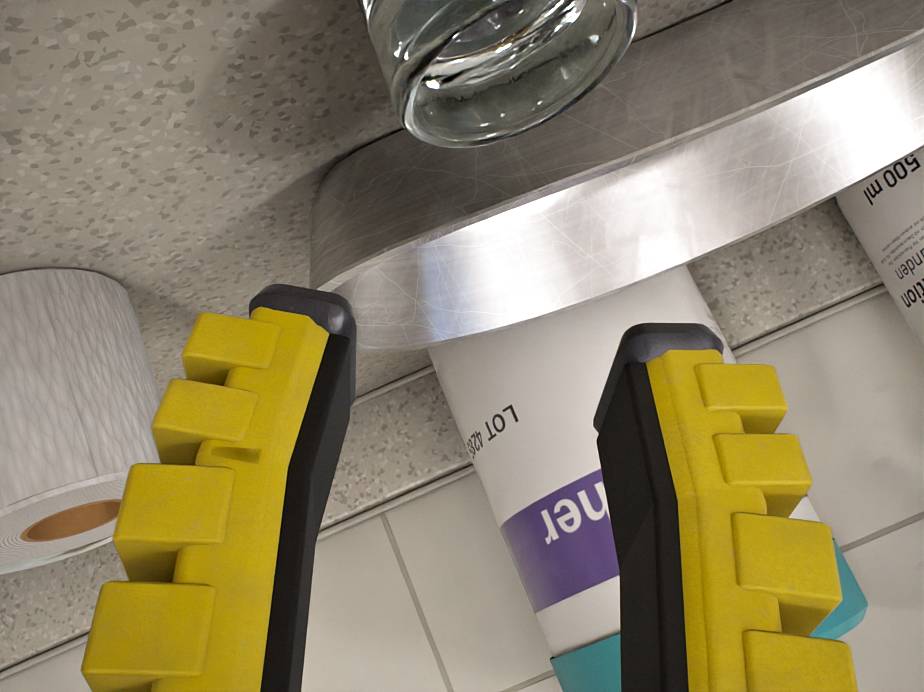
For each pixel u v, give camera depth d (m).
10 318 0.241
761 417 0.121
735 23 0.252
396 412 0.463
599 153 0.237
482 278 0.311
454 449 0.455
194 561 0.101
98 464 0.235
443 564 0.453
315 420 0.115
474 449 0.369
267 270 0.304
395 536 0.459
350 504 0.456
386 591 0.454
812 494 0.433
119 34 0.186
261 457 0.109
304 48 0.212
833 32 0.242
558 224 0.320
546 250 0.318
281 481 0.109
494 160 0.240
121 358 0.254
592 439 0.330
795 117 0.319
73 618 0.465
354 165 0.250
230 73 0.210
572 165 0.236
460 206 0.233
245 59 0.208
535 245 0.318
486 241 0.312
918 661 0.411
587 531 0.327
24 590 0.473
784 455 0.115
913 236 0.360
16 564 0.419
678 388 0.121
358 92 0.235
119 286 0.271
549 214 0.319
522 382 0.343
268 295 0.124
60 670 0.471
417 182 0.240
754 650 0.099
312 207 0.254
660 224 0.324
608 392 0.133
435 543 0.456
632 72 0.251
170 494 0.105
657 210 0.324
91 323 0.252
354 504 0.456
